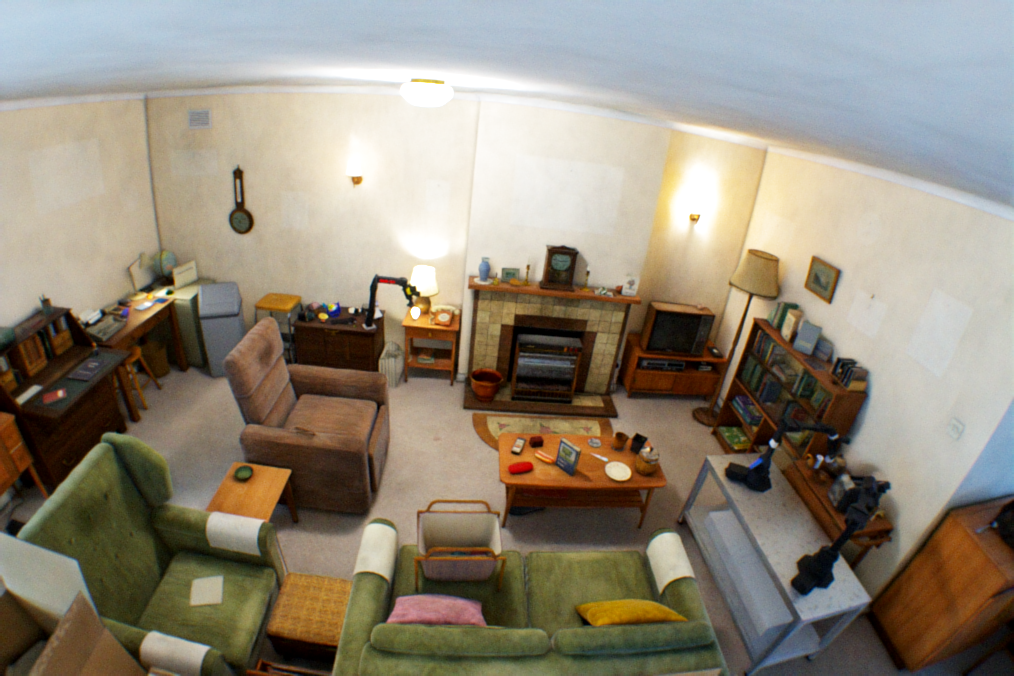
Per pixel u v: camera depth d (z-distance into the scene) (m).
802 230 3.216
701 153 3.703
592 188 3.533
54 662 0.712
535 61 1.039
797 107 0.903
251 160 3.575
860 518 1.637
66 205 2.566
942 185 1.865
